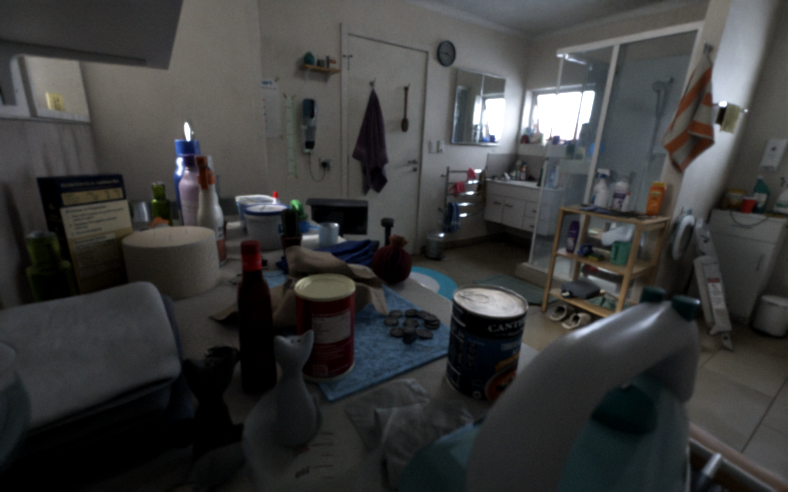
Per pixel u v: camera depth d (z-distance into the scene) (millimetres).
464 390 409
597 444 170
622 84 3222
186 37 1412
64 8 401
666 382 220
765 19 2235
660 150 3039
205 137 1538
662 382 219
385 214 3421
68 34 515
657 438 180
